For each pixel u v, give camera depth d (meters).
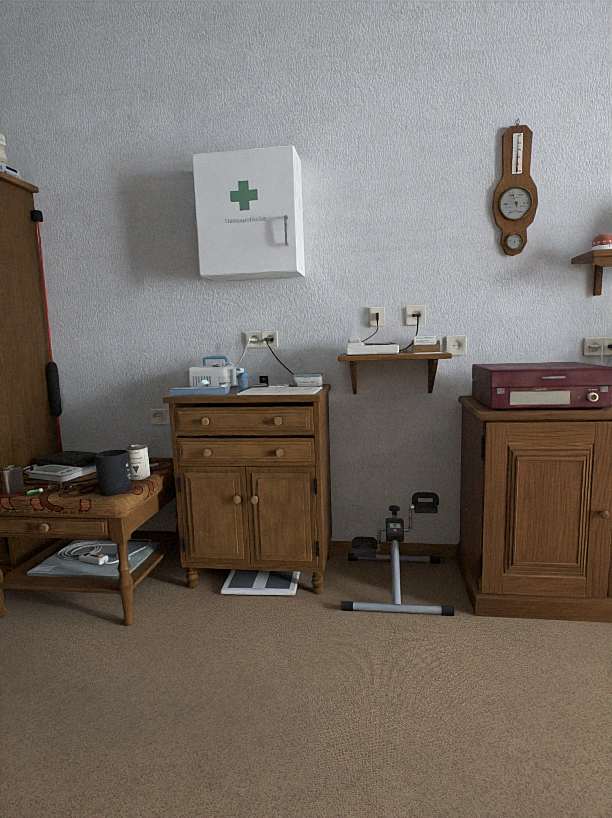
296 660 1.513
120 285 2.173
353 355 1.835
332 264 2.028
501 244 1.912
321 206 1.997
